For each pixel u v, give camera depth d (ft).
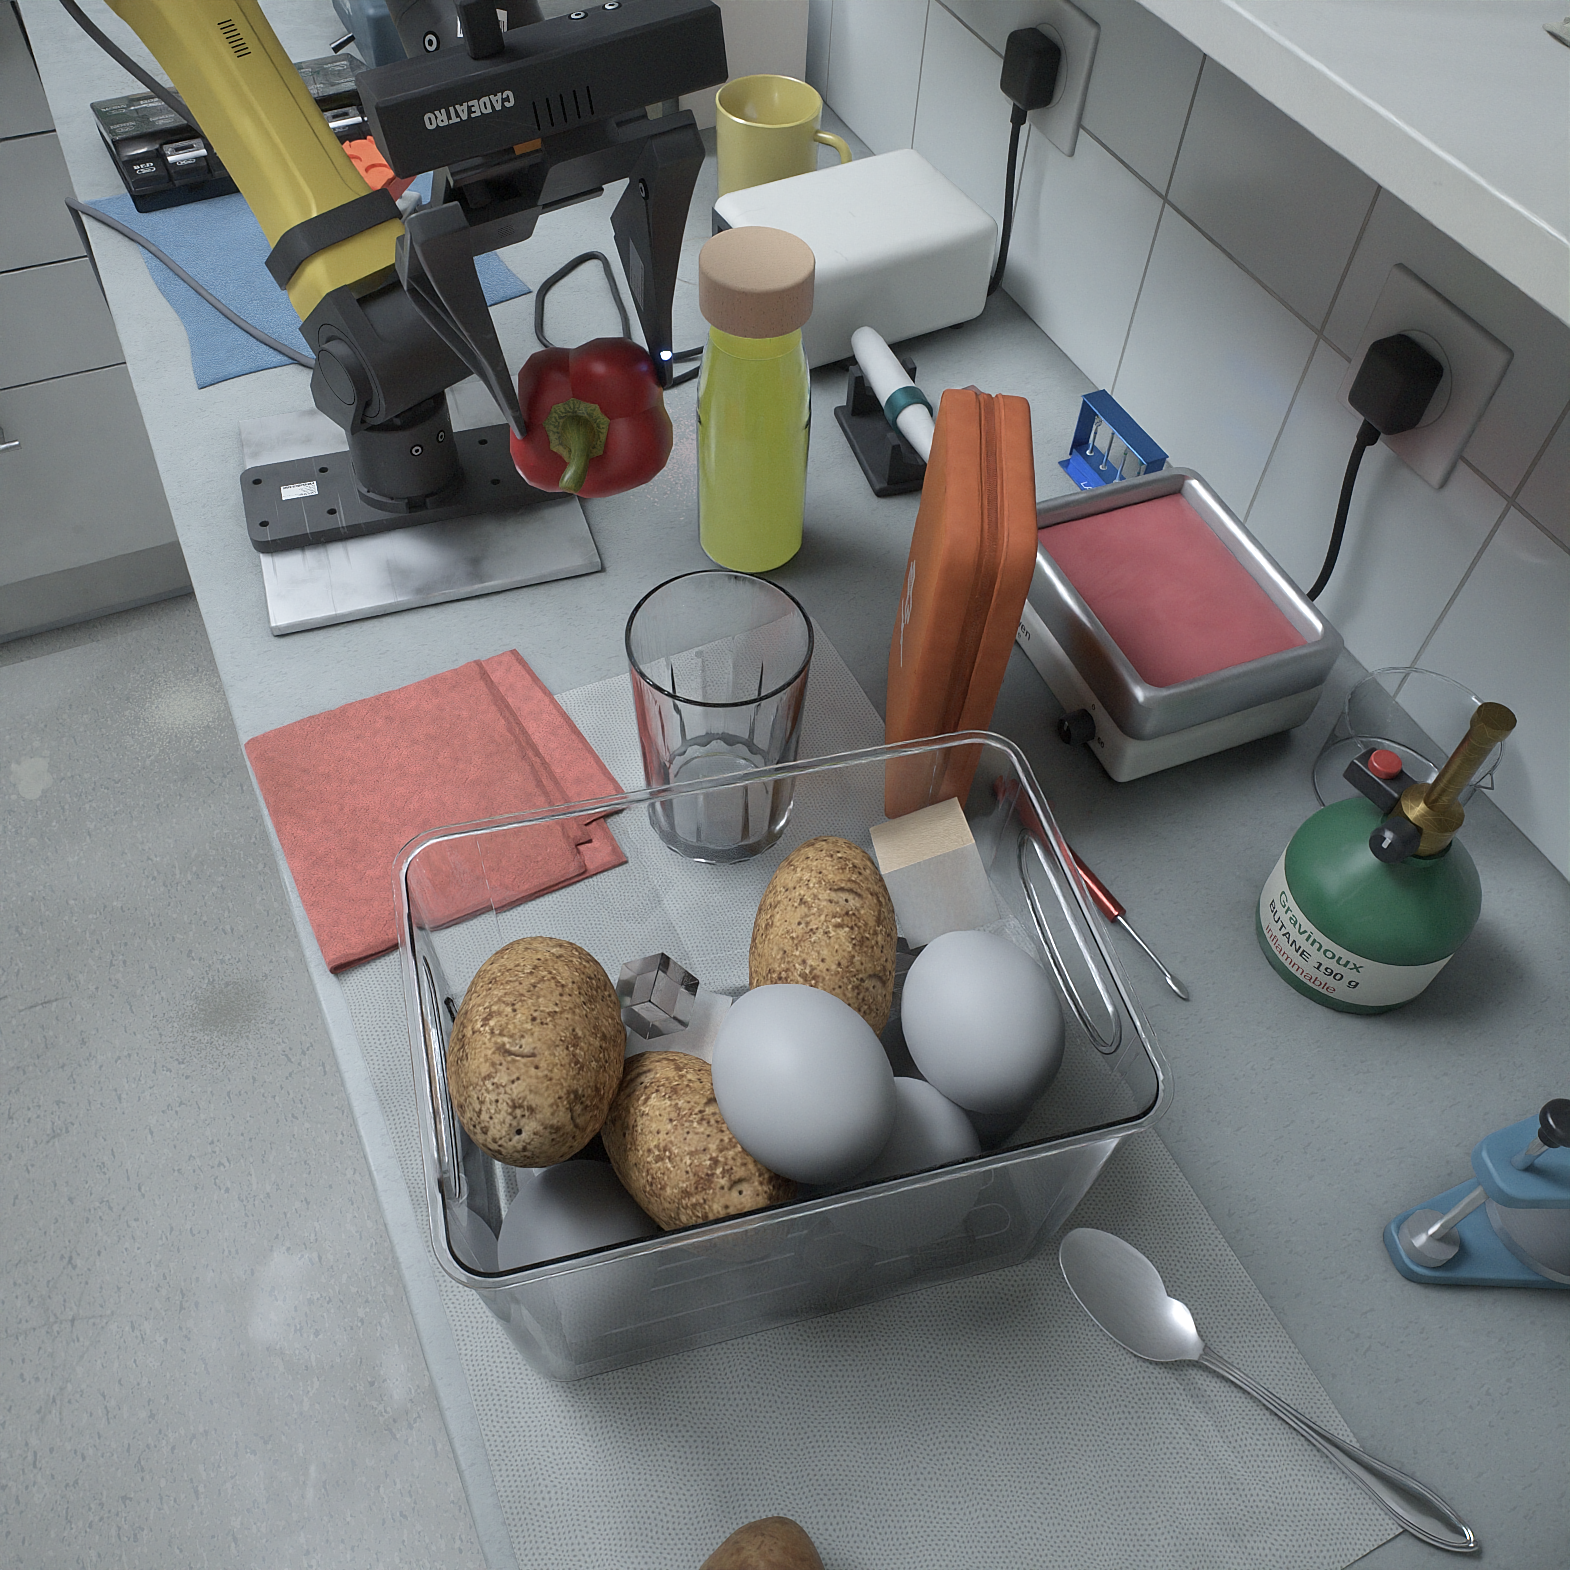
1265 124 2.465
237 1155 5.060
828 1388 1.831
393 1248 1.926
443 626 2.647
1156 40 2.648
